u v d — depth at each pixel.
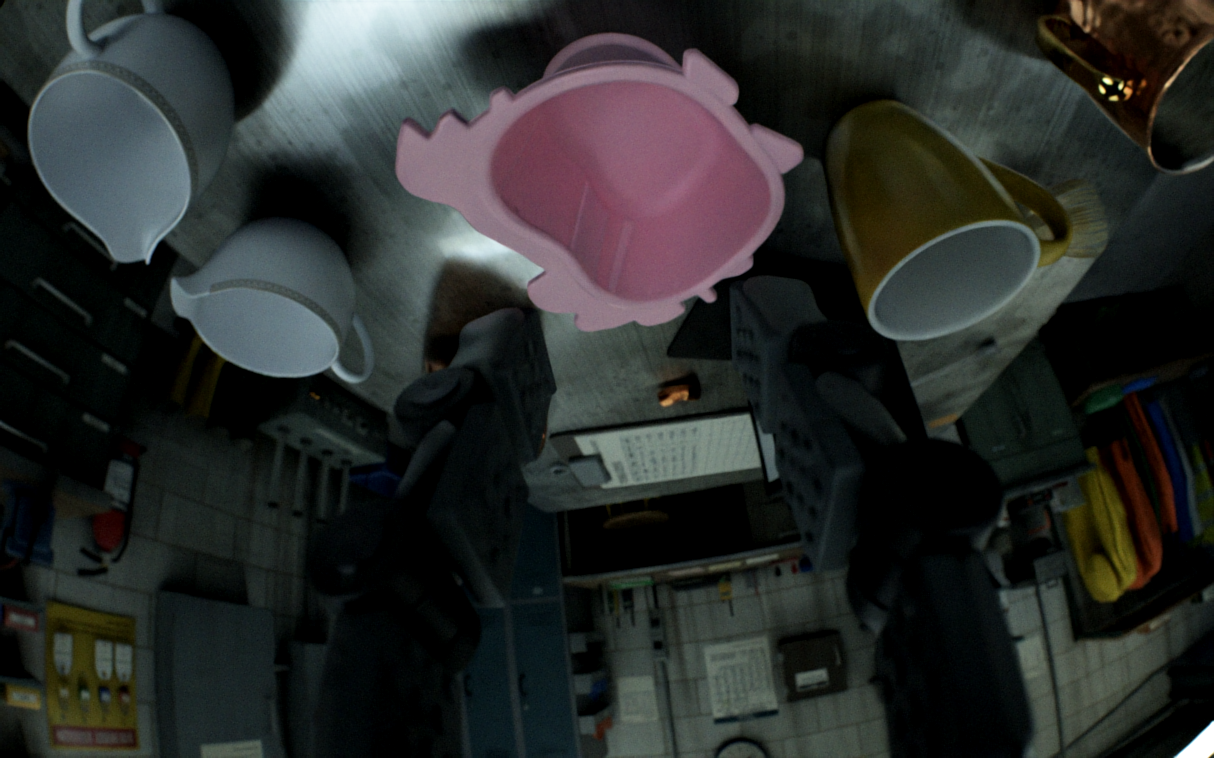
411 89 0.178
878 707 2.158
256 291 0.242
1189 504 1.868
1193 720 1.434
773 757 2.142
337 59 0.153
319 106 0.171
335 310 0.220
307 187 0.209
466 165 0.161
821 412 0.052
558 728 1.969
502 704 2.042
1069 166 0.246
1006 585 2.120
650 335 0.396
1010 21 0.159
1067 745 1.794
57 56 0.075
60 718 0.552
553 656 2.115
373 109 0.182
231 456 1.672
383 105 0.182
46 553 0.458
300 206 0.219
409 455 2.764
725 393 0.512
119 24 0.069
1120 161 0.235
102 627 0.849
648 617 2.496
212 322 0.209
